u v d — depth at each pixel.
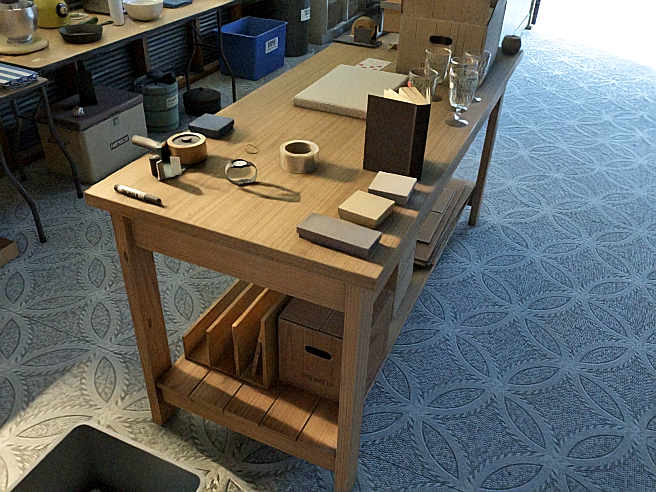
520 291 2.540
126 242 1.491
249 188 1.453
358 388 1.452
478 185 2.845
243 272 1.403
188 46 4.548
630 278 2.647
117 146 3.272
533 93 4.645
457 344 2.254
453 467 1.804
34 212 2.624
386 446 1.859
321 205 1.397
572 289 2.565
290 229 1.305
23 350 2.148
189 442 1.846
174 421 1.910
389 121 1.455
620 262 2.749
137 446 1.542
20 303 2.362
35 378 2.040
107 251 2.678
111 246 2.712
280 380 1.803
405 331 2.304
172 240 1.451
